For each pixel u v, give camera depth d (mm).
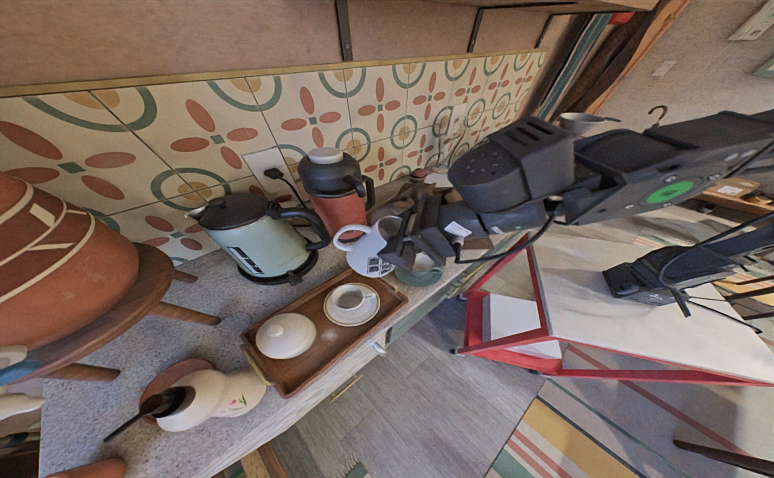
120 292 272
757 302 1308
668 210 1992
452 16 515
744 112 1669
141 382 348
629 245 627
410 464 820
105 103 290
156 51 291
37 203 211
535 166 137
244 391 294
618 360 1077
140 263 332
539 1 455
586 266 571
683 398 965
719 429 890
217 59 331
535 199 165
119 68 283
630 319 466
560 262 581
